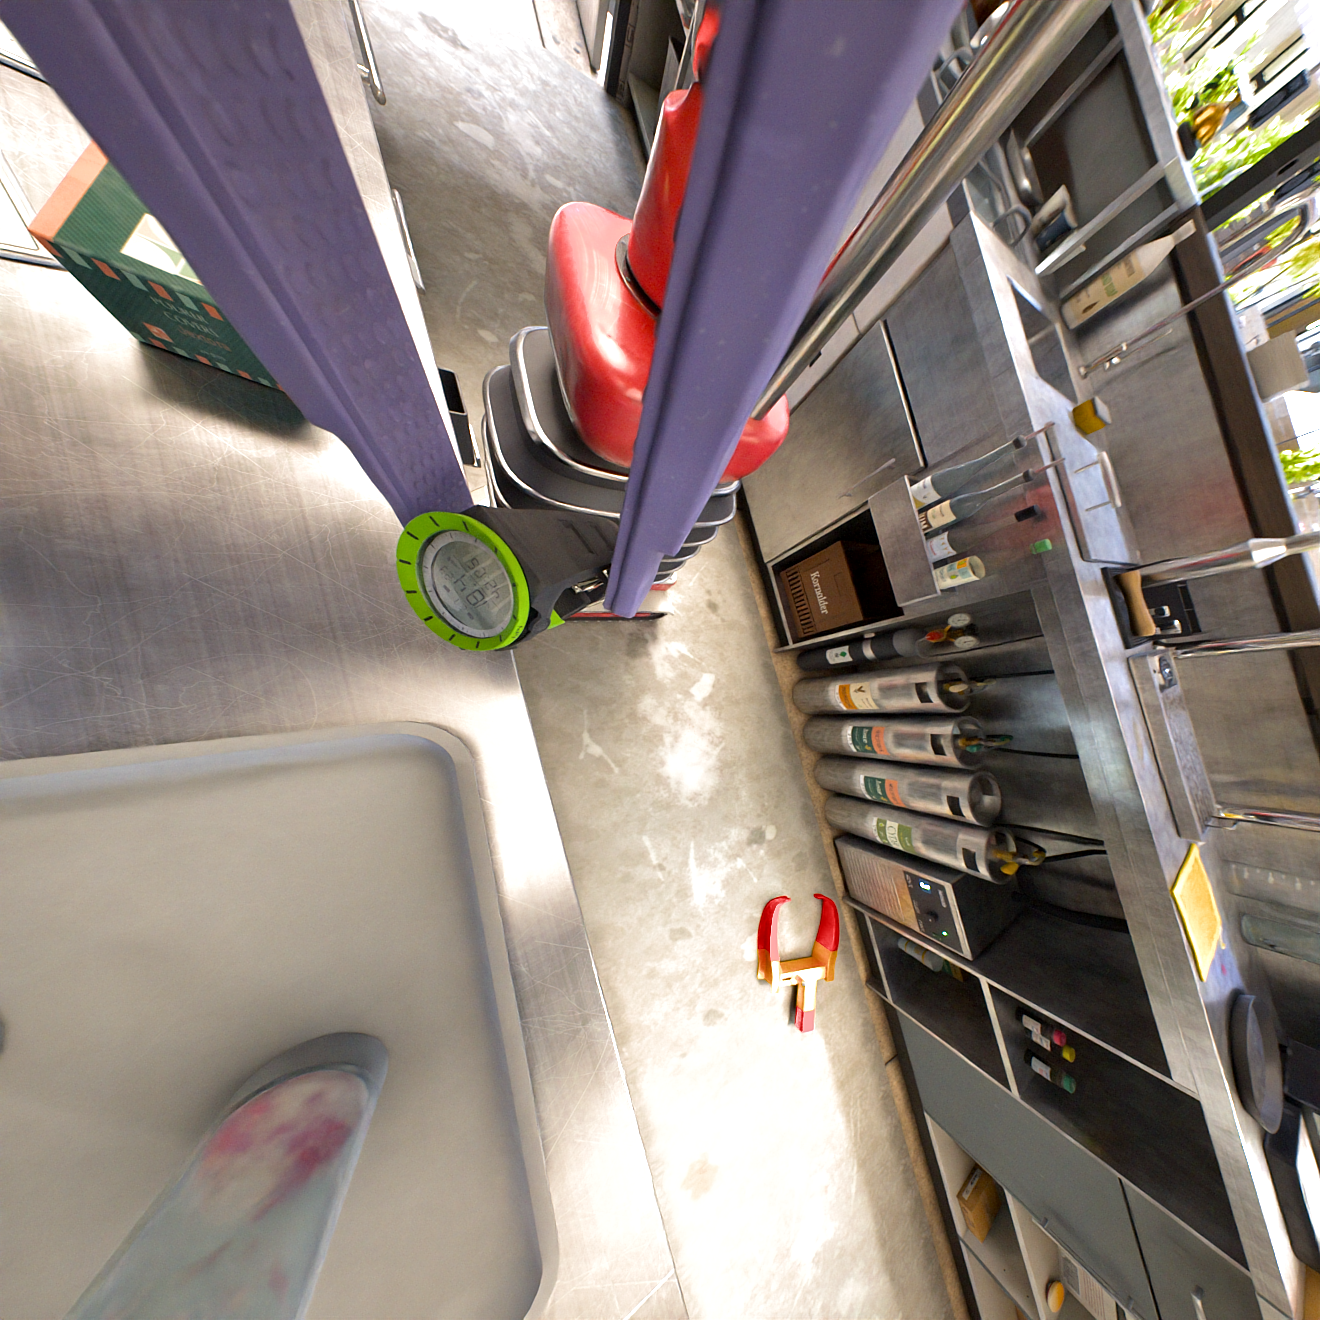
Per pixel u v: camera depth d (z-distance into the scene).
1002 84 0.201
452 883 0.179
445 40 1.219
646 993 1.086
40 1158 0.119
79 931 0.129
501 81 1.296
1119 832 0.730
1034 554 0.746
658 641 1.271
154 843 0.139
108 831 0.135
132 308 0.145
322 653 0.172
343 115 0.210
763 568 1.522
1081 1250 0.997
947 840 1.098
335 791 0.165
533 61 1.373
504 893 0.192
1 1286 0.113
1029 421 0.696
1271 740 0.833
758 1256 1.130
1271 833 0.861
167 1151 0.131
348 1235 0.148
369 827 0.168
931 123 0.223
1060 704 1.133
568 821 1.053
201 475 0.162
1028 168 0.899
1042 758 1.203
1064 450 0.713
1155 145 0.684
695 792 1.255
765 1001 1.266
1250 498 0.777
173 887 0.140
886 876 1.295
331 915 0.158
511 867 0.196
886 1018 1.520
